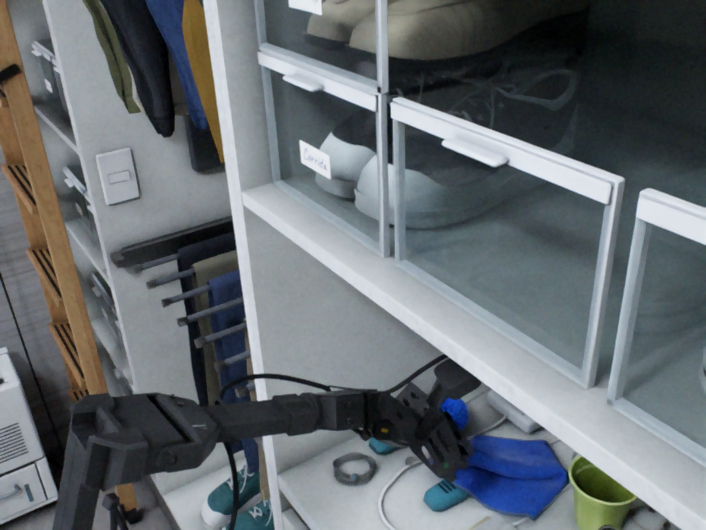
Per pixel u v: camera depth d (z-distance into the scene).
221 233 1.869
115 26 1.256
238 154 0.867
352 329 1.086
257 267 0.946
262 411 0.795
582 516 0.982
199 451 0.693
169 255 1.841
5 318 2.205
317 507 1.058
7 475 2.120
